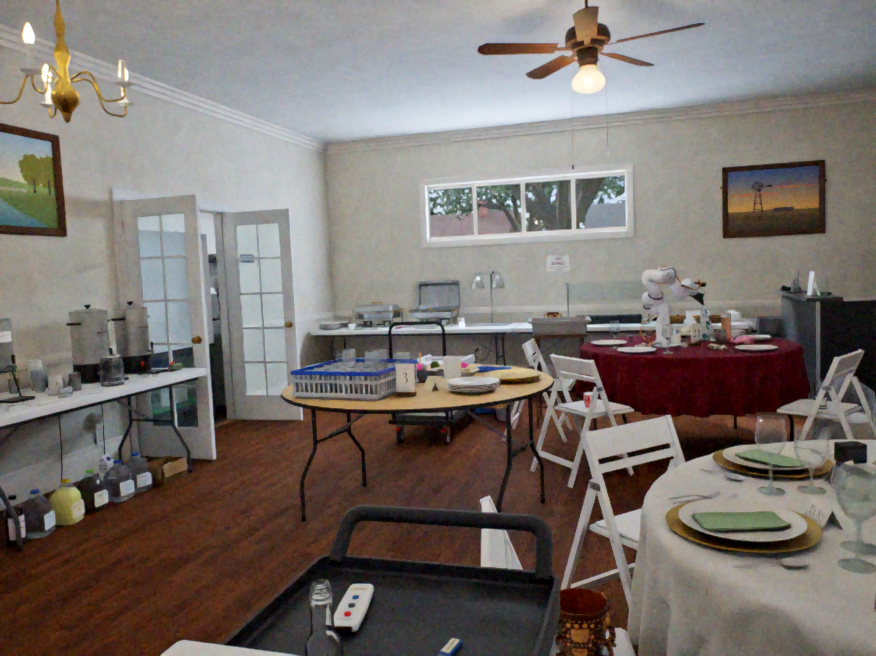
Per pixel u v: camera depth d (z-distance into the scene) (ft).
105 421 17.173
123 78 8.899
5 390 14.534
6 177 14.602
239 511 13.657
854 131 23.494
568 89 21.541
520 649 3.203
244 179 23.272
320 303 28.461
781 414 20.115
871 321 16.818
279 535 12.295
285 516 13.261
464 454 17.190
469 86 20.705
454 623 3.464
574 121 25.878
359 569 4.122
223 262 22.289
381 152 28.382
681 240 25.367
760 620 4.105
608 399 15.934
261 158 24.318
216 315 23.730
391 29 15.592
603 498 8.006
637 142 25.513
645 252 25.762
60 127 16.017
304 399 11.665
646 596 5.396
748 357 14.518
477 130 26.891
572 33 13.332
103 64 16.948
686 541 5.037
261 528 12.676
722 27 16.386
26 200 15.061
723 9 15.210
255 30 15.298
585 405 15.052
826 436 15.782
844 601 4.110
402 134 27.459
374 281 28.953
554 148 26.387
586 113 25.052
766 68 20.093
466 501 13.688
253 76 18.762
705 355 14.988
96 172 17.037
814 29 16.809
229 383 22.610
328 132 26.486
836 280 24.032
